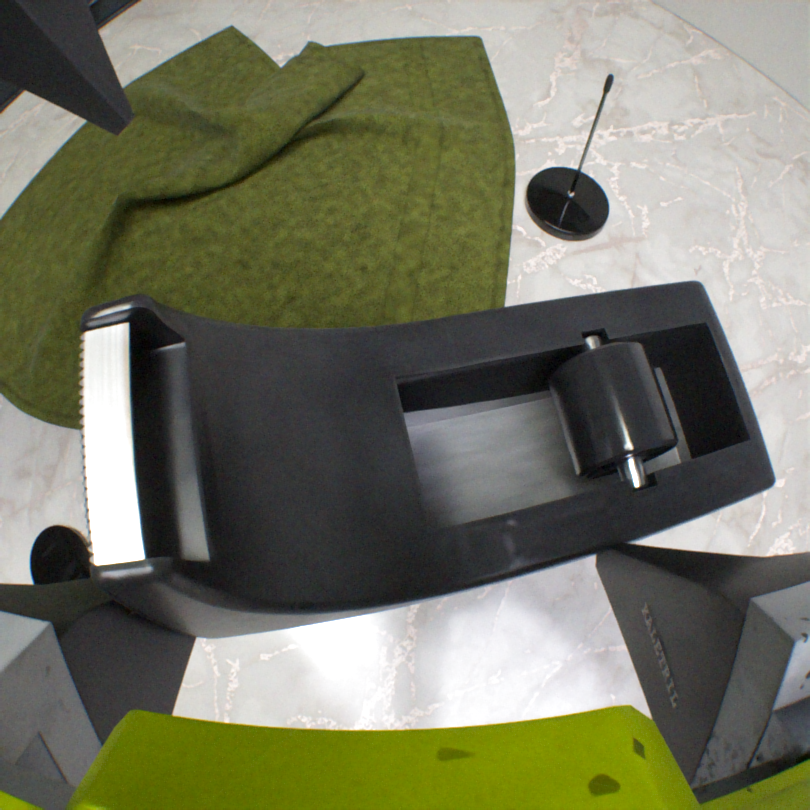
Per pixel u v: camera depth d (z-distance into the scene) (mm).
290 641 344
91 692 60
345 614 99
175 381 86
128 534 67
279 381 105
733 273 417
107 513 67
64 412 388
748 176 449
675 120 469
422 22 512
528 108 469
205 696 331
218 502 82
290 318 405
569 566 355
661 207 435
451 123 447
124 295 416
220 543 79
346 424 110
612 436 111
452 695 332
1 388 396
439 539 108
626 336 127
